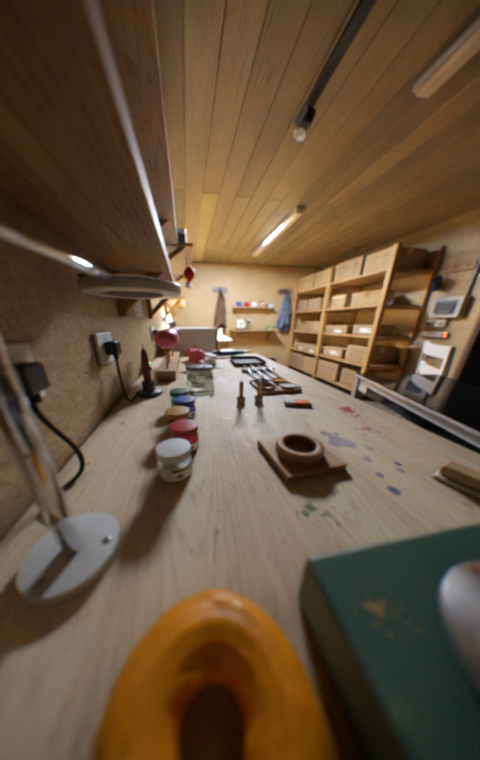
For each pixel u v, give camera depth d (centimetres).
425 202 160.7
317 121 95.6
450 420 59.8
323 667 12.2
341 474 27.5
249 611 12.4
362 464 29.4
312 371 327.8
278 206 166.0
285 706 9.3
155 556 17.9
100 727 9.1
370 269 213.7
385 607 11.1
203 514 21.8
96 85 12.1
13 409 12.2
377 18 63.2
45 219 27.8
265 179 134.5
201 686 10.7
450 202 160.8
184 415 36.0
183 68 75.9
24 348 22.7
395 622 10.5
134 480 26.5
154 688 9.8
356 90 82.8
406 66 75.1
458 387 86.7
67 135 15.3
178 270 153.1
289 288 356.7
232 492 24.6
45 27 9.7
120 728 8.9
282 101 86.9
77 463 29.7
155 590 15.7
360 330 235.7
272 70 76.2
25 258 25.1
